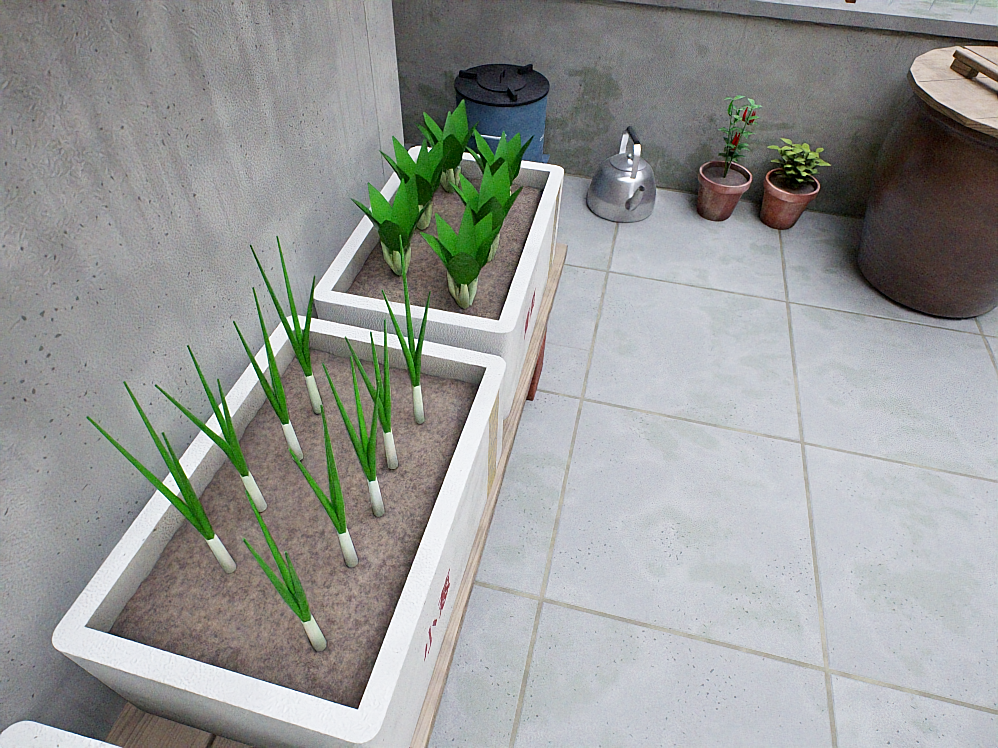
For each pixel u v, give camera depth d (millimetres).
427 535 651
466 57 1985
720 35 1771
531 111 1780
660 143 2032
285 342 841
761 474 1350
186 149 672
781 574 1196
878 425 1451
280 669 595
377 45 1085
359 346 853
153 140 624
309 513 707
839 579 1192
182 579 650
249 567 664
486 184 971
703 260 1863
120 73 569
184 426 762
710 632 1118
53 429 573
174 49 628
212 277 759
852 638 1117
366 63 1057
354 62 1013
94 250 579
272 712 535
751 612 1145
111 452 650
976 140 1360
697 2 1715
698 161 2044
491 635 1105
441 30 1944
